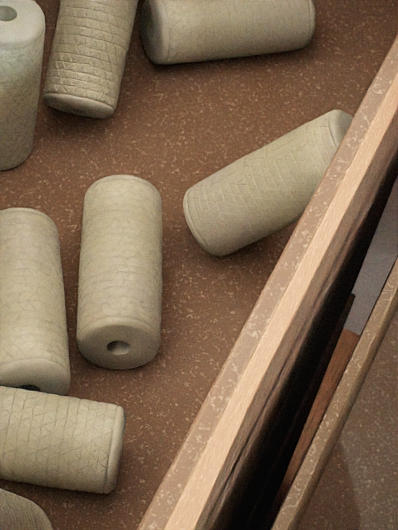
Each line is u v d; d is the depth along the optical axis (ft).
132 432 1.499
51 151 1.708
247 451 1.227
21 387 1.471
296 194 1.553
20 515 1.275
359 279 3.343
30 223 1.531
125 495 1.455
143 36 1.814
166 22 1.755
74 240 1.635
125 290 1.497
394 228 3.156
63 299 1.510
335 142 1.523
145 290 1.509
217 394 0.862
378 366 2.155
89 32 1.673
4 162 1.663
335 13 1.928
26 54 1.546
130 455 1.483
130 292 1.497
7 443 1.384
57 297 1.496
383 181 1.511
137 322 1.480
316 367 2.286
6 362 1.432
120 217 1.554
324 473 2.031
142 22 1.810
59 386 1.456
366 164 1.140
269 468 2.138
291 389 1.498
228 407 0.868
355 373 1.276
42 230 1.534
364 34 1.913
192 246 1.657
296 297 1.022
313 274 1.089
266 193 1.562
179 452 0.835
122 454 1.482
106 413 1.409
